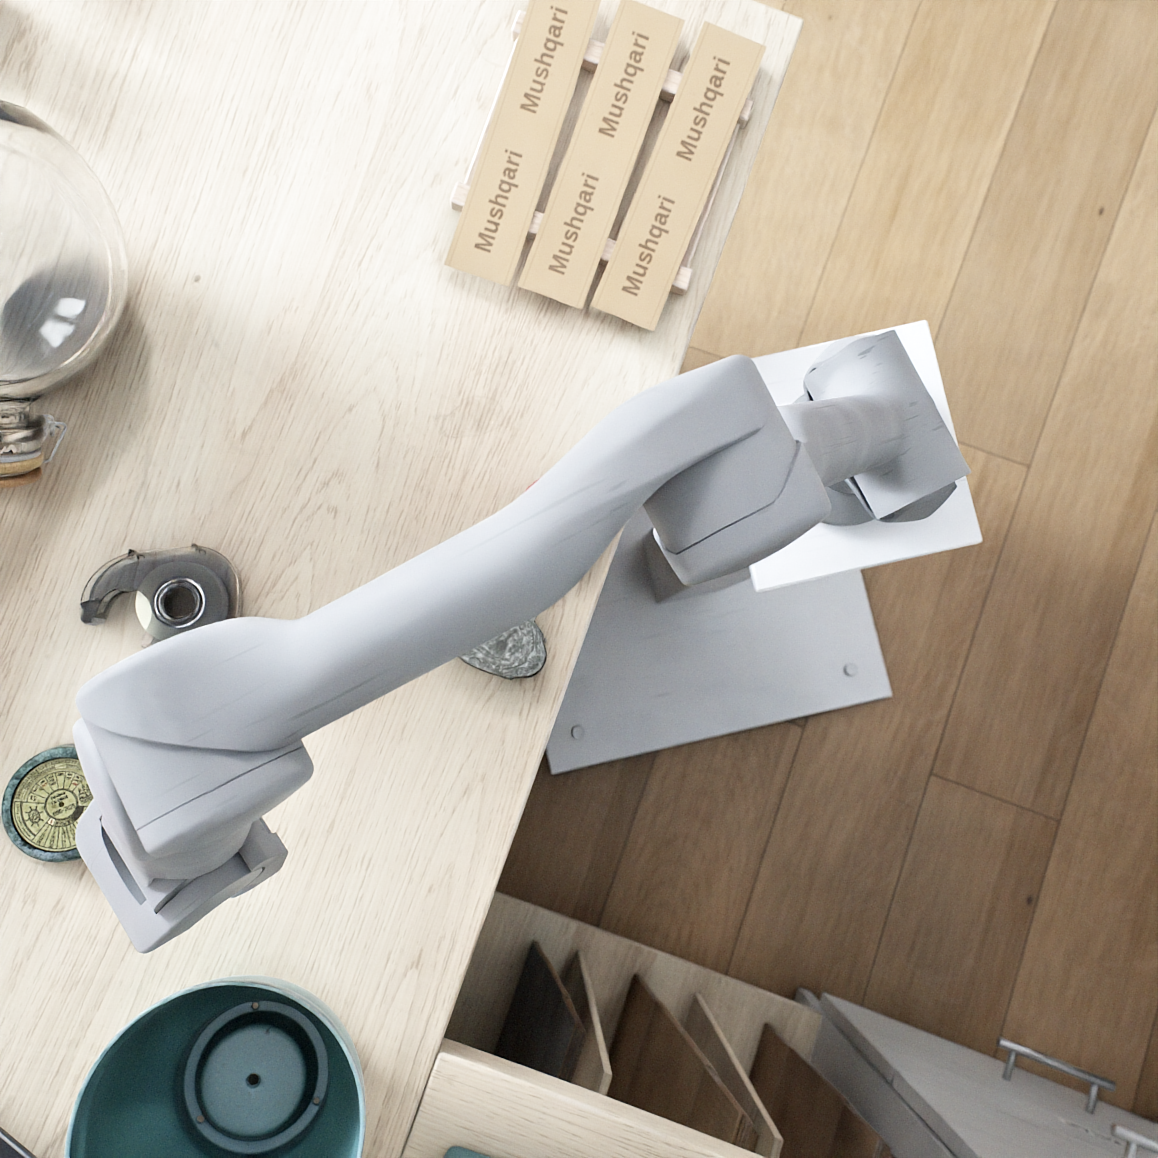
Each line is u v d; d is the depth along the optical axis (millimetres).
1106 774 1786
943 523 905
